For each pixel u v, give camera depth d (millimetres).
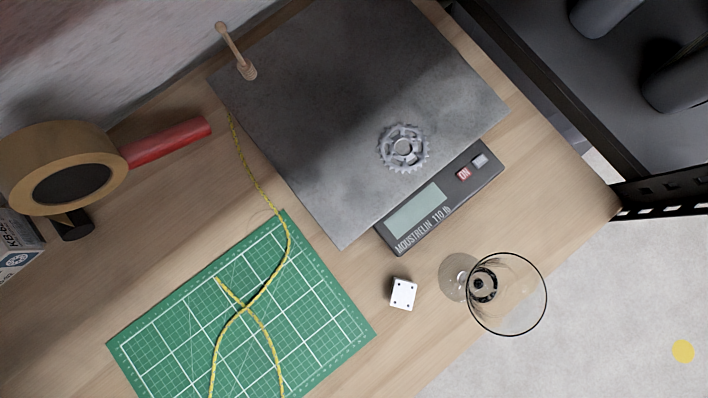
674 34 465
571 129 749
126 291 464
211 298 461
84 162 360
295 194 445
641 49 461
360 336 454
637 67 457
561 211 486
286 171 449
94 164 376
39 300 461
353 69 472
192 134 466
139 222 479
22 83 391
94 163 375
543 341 1310
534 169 495
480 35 790
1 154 328
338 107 463
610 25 428
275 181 490
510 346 1307
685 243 1373
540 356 1302
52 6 349
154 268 469
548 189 491
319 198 443
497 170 464
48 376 446
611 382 1289
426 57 476
